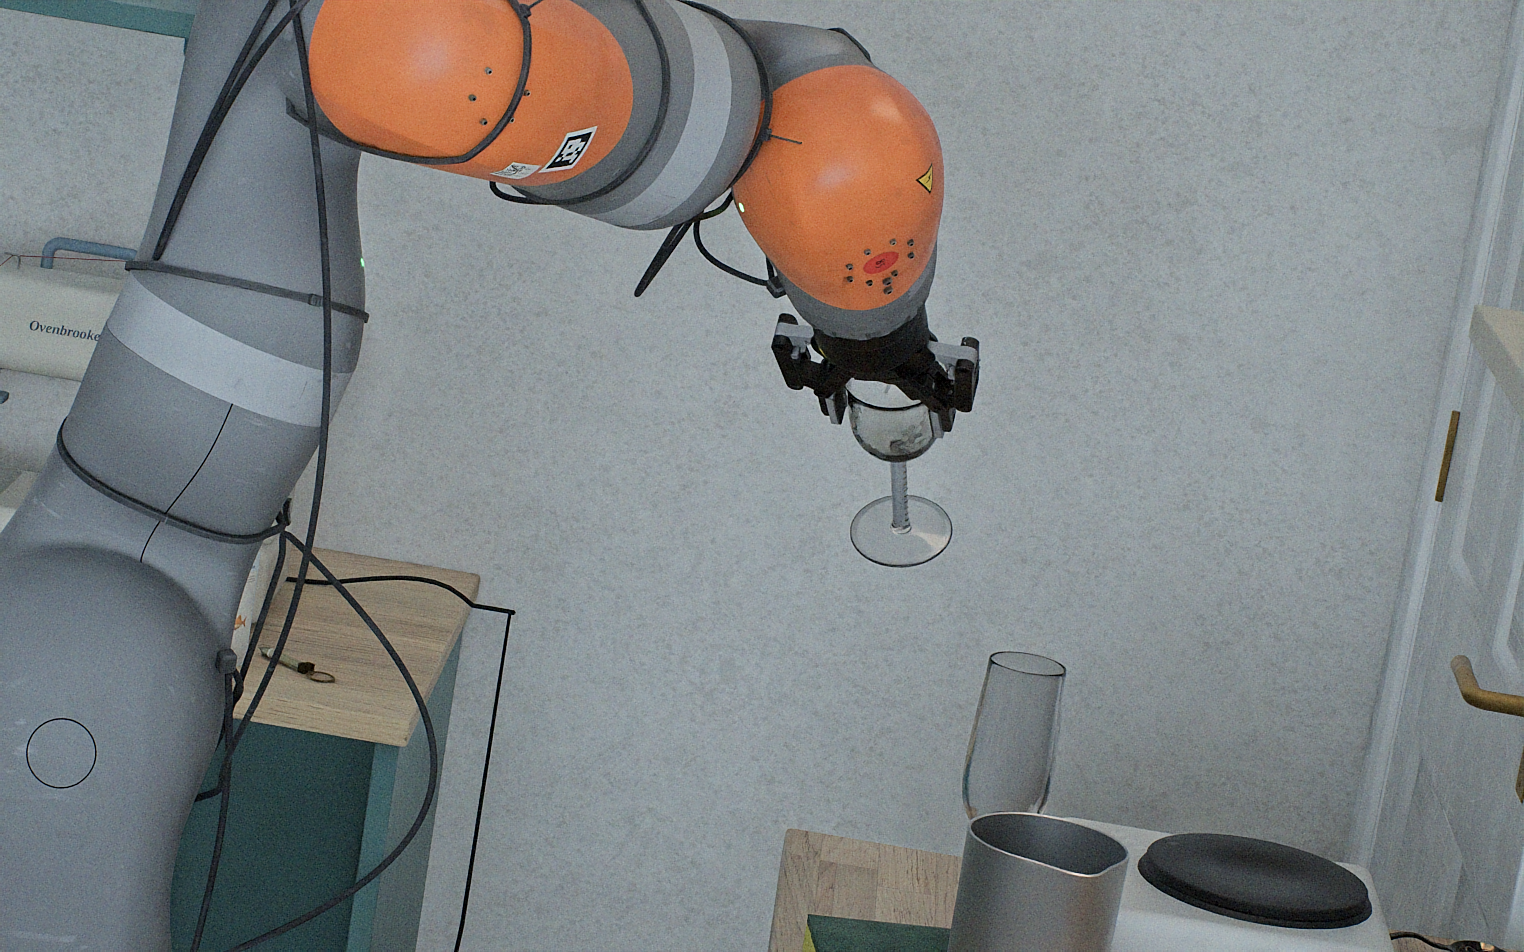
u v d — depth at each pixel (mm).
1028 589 4196
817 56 2576
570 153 2293
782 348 2761
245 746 4240
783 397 4168
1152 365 4142
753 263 4141
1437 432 4056
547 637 4232
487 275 4157
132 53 4129
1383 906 4024
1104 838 2670
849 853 3011
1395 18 4058
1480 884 3493
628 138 2341
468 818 4277
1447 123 4077
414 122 2213
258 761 4242
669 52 2369
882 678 4223
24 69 4138
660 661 4232
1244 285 4121
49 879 2273
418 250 4156
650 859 4276
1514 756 3433
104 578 2309
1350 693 4202
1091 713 4220
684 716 4242
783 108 2533
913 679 4222
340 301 2283
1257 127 4087
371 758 4235
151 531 2348
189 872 4271
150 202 4160
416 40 2199
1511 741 3458
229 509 2321
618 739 4251
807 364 2805
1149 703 4214
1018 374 4151
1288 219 4105
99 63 4133
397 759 3723
